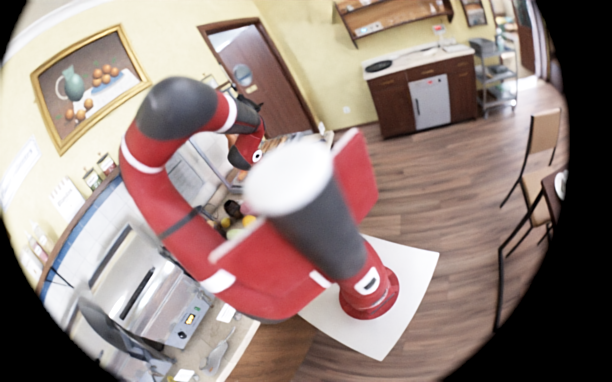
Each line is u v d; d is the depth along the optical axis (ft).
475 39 3.230
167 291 1.251
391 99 5.644
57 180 1.207
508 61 3.948
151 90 0.692
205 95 0.857
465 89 3.911
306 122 8.802
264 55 7.456
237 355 0.936
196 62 4.051
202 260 0.785
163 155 0.835
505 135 2.757
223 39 8.433
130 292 0.953
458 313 0.981
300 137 4.256
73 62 1.507
